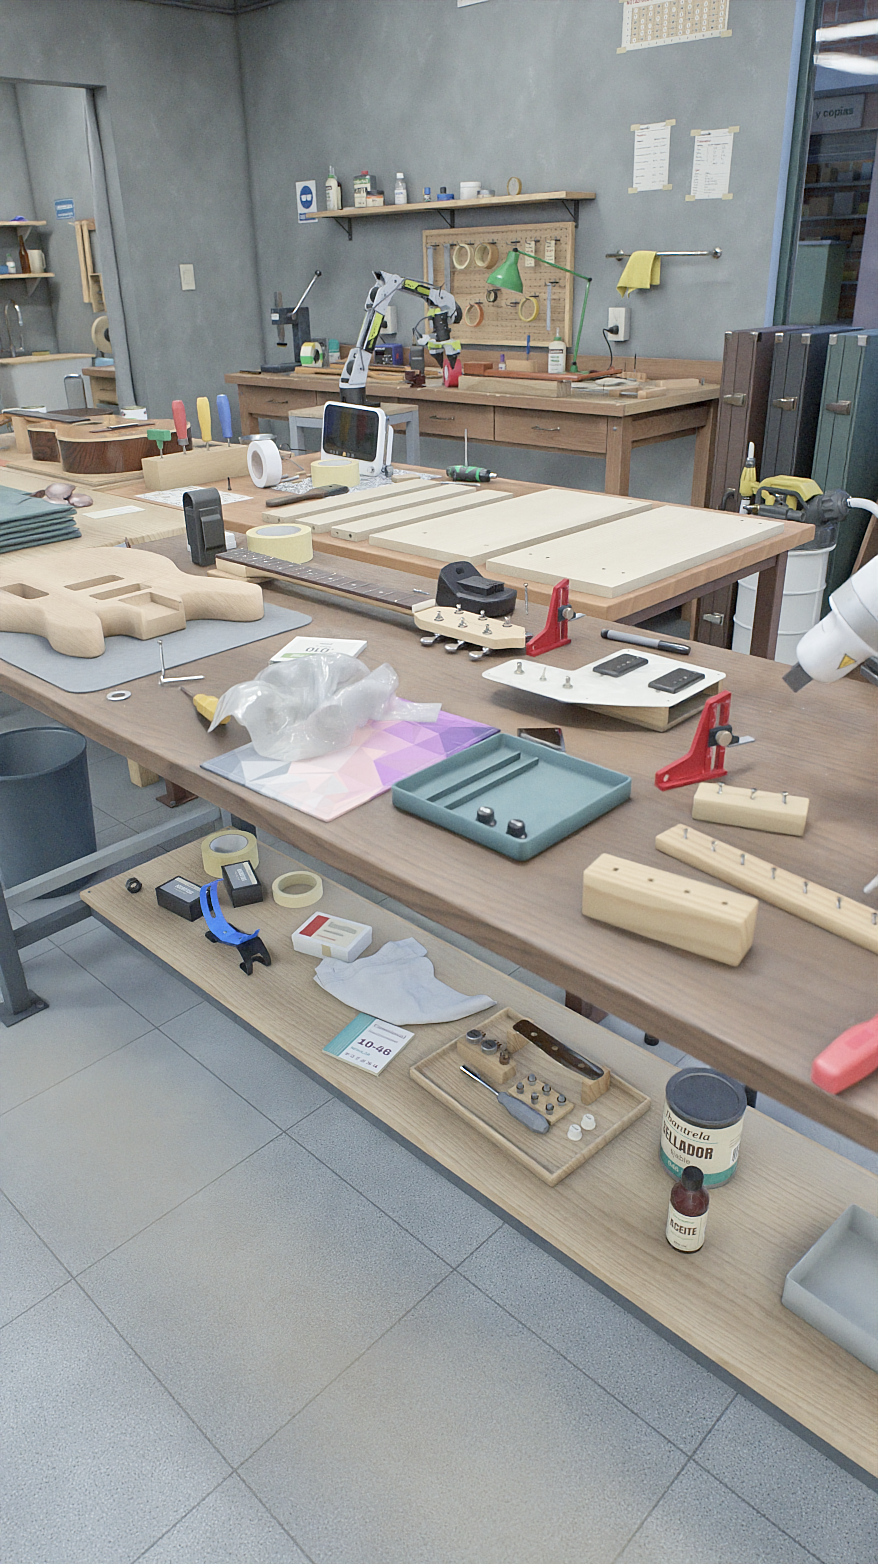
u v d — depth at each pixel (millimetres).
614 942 801
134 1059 1944
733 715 1187
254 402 4723
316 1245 1562
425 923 2320
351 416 2567
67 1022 2045
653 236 3800
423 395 3932
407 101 4352
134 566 1676
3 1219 1618
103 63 4506
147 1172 1697
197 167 4962
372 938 1951
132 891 2109
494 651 1389
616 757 1096
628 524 1972
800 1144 1468
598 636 1447
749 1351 1190
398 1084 1601
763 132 3405
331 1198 1641
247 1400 1347
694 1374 1361
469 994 1794
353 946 1873
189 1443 1297
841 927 795
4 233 6562
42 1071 1920
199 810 2470
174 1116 1810
